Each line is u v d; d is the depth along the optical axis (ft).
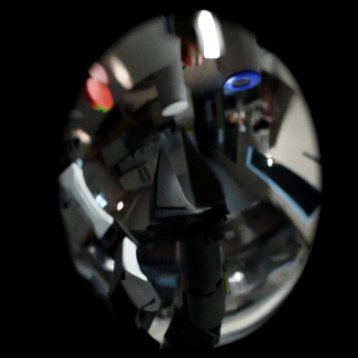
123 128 3.499
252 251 2.014
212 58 1.892
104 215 0.413
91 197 0.332
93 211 0.312
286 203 1.616
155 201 0.228
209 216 0.241
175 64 1.585
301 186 2.382
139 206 7.506
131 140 5.520
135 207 7.541
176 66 1.651
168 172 0.319
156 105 4.587
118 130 3.225
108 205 7.882
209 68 2.627
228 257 2.384
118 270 0.192
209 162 11.251
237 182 6.274
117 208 8.419
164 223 0.187
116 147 5.747
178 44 0.236
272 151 2.179
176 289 1.372
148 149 8.221
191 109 4.984
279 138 1.632
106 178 8.077
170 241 0.190
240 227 3.279
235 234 3.137
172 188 0.322
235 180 6.565
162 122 5.196
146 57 0.252
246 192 5.048
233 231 3.179
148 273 2.205
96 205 0.365
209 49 0.298
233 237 2.966
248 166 4.388
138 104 3.983
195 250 0.186
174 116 5.185
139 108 4.574
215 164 10.226
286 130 1.201
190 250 0.191
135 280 0.164
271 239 1.825
